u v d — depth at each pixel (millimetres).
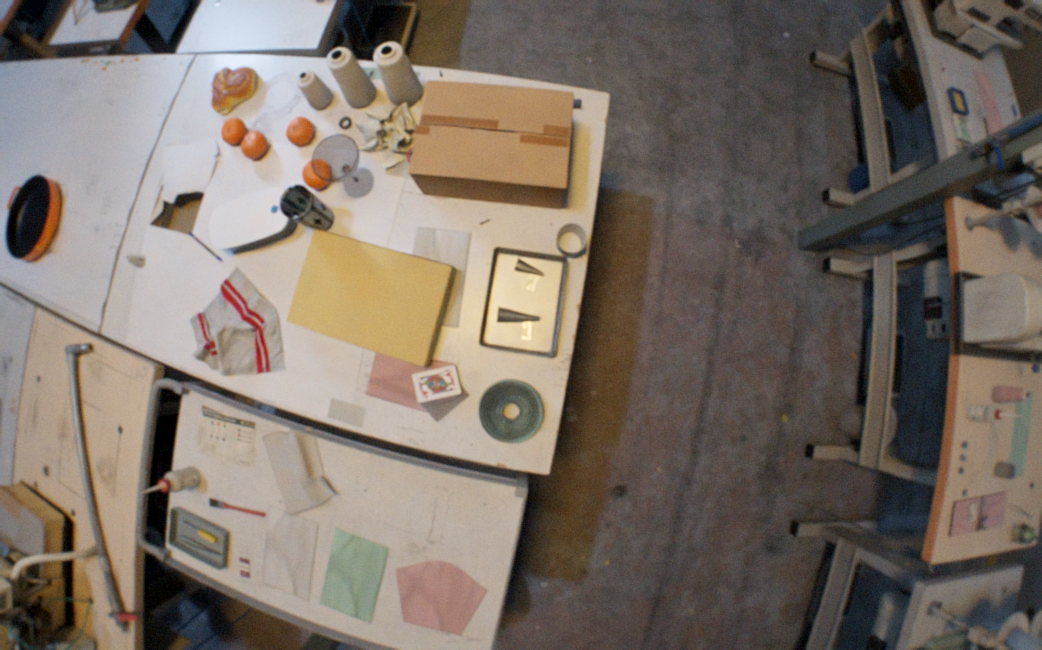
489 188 848
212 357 835
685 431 1519
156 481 1464
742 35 1944
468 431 820
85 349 823
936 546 707
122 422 802
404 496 765
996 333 710
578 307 875
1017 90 1695
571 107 839
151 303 885
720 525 1420
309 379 844
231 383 841
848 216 1343
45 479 752
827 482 1435
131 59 1078
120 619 646
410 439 816
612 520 1444
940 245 1070
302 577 716
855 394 1520
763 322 1609
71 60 1103
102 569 676
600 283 1662
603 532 1433
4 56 1945
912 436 1455
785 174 1760
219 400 784
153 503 1437
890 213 1139
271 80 1024
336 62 838
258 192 882
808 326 1599
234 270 901
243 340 859
